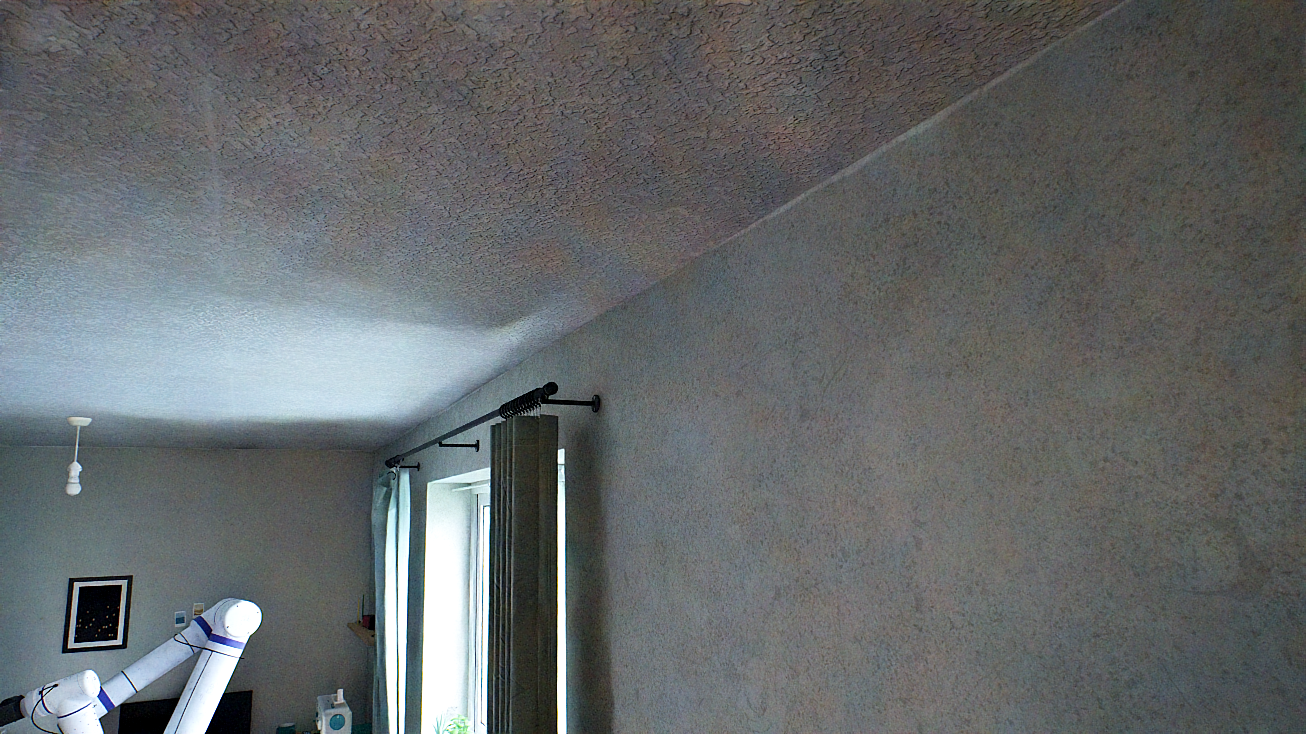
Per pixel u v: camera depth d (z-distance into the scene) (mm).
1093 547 797
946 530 964
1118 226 792
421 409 3510
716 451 1448
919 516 1004
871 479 1085
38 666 4414
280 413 3524
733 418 1403
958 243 973
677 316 1611
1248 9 697
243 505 4977
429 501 3720
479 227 1369
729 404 1417
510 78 912
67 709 2774
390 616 3502
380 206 1268
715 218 1355
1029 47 877
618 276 1664
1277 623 652
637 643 1689
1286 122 667
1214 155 716
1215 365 705
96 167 1108
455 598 3699
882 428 1072
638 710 1668
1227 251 702
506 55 867
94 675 2859
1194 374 721
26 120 978
